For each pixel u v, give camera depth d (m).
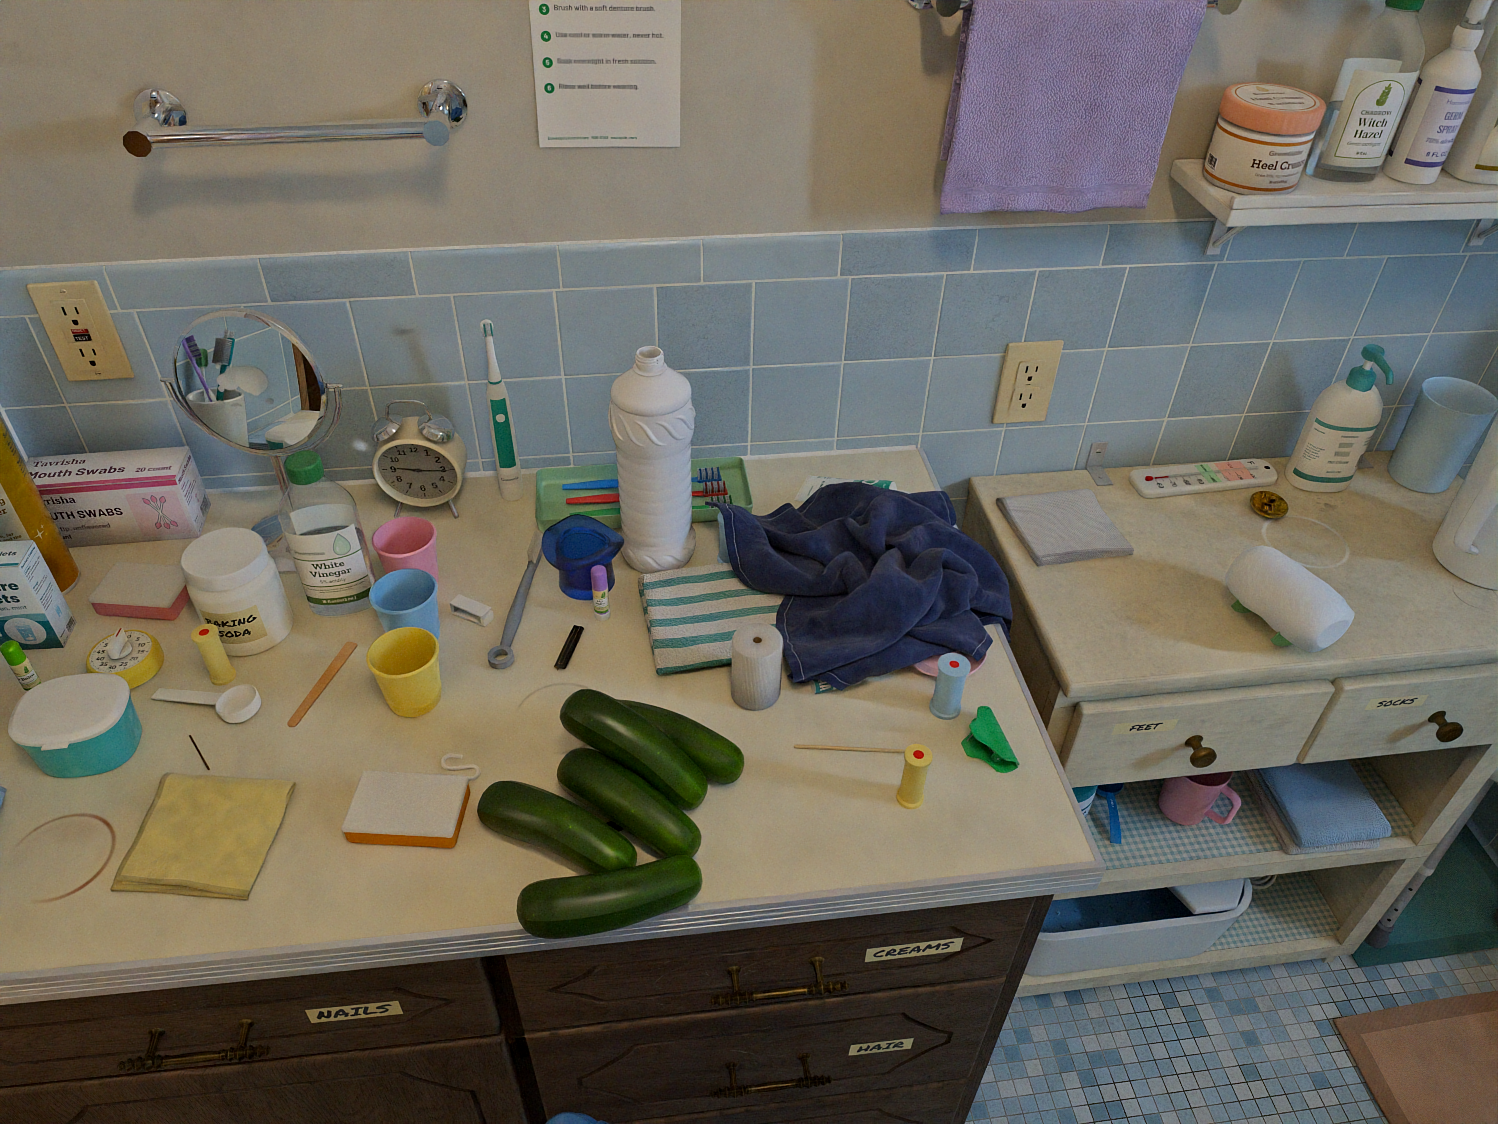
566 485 1.283
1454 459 1.359
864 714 1.038
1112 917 1.693
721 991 1.000
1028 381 1.319
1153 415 1.389
